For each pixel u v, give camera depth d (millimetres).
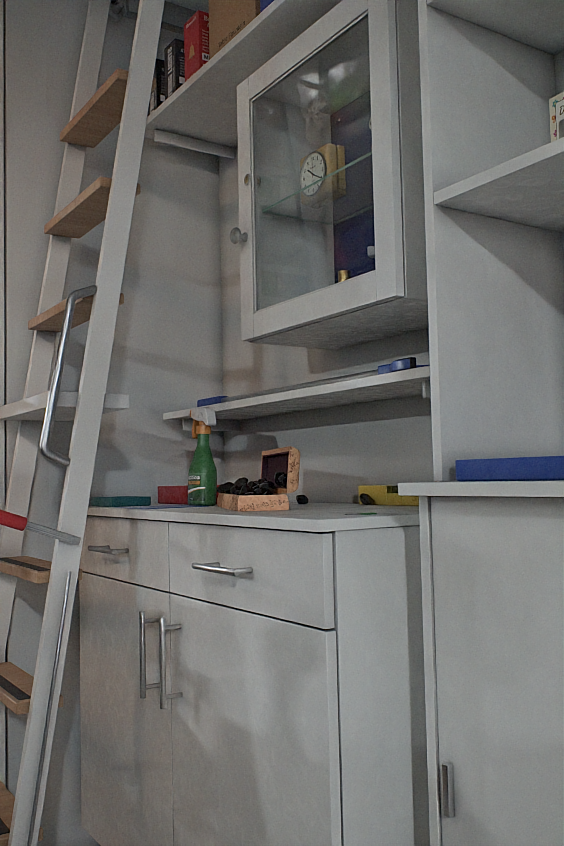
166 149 2275
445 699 1125
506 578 1038
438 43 1222
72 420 2082
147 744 1684
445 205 1199
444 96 1222
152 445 2198
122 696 1797
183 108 2039
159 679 1640
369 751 1202
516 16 1248
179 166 2294
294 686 1241
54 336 2008
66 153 2054
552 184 1121
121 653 1805
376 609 1225
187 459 2252
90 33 2108
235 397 1969
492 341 1247
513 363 1270
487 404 1233
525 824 1008
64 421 2070
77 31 2153
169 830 1593
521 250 1296
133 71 1727
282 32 1700
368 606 1217
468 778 1088
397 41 1369
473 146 1250
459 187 1152
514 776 1024
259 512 1454
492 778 1053
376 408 1762
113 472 2133
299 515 1309
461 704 1100
